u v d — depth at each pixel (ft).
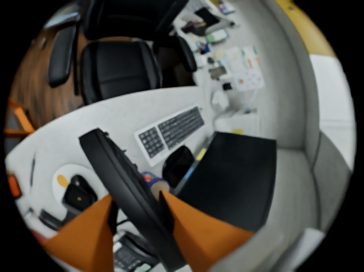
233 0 1.004
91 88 1.093
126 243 0.736
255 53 1.889
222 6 1.267
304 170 1.198
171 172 1.431
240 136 1.460
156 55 1.929
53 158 0.486
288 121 1.986
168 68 4.142
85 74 0.986
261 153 1.090
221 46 2.458
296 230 0.396
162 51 2.567
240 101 2.930
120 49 1.344
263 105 2.440
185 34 1.729
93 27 0.545
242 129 1.882
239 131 1.944
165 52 2.678
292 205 0.829
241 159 1.160
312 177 0.884
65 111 1.772
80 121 0.710
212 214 0.801
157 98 1.326
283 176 1.508
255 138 1.311
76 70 0.906
